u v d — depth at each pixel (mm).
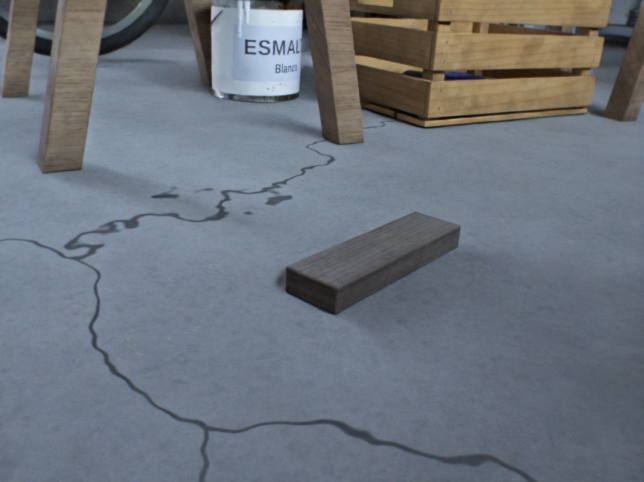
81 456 265
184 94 1083
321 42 748
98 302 387
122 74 1263
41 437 274
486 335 380
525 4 934
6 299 387
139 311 383
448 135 892
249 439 282
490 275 460
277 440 283
